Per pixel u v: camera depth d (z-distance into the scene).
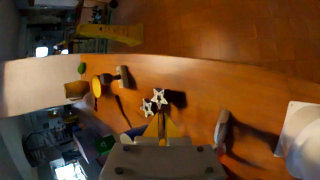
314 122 0.077
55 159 3.646
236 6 0.889
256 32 0.834
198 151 0.093
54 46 6.463
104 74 0.375
